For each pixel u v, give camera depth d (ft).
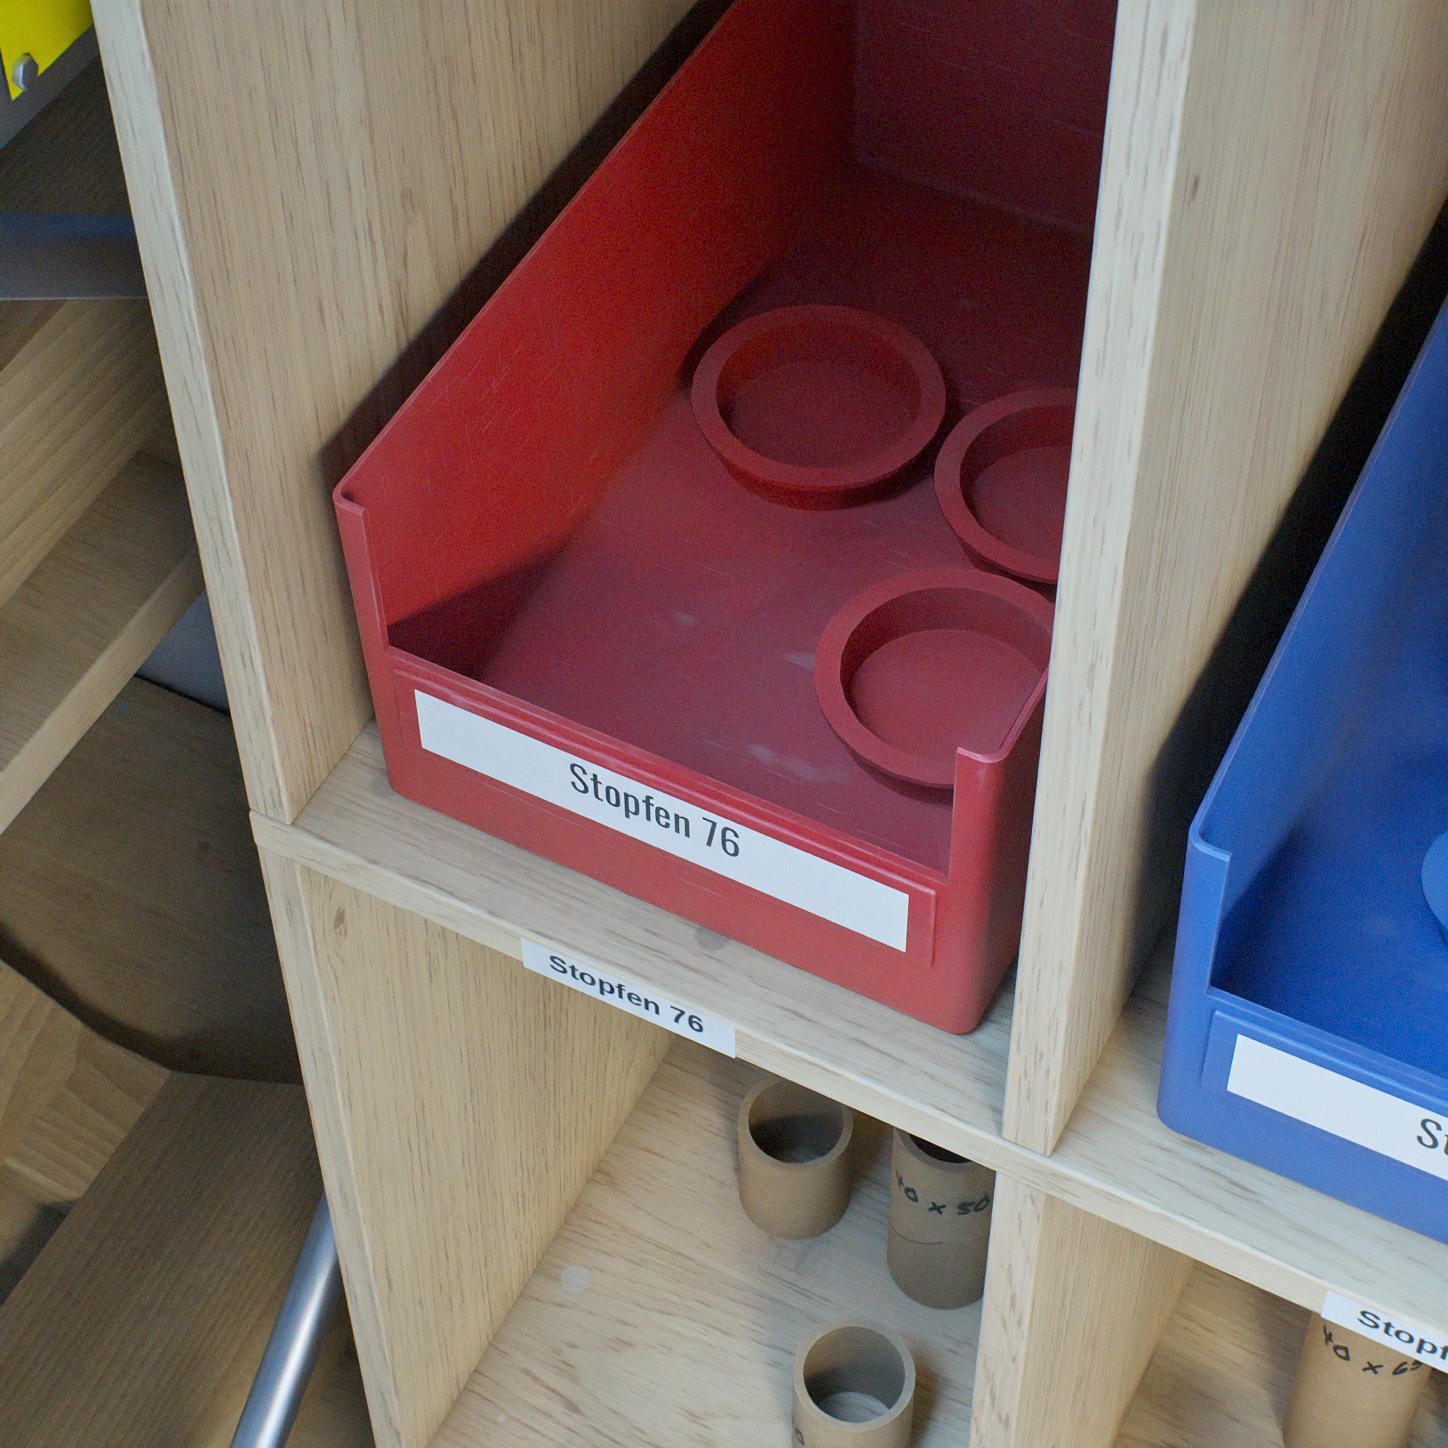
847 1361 3.808
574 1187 4.027
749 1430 3.833
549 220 2.921
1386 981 2.690
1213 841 2.389
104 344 3.231
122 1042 5.442
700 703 2.917
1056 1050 2.470
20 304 3.134
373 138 2.538
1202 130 1.826
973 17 3.251
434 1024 3.352
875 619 2.925
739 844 2.608
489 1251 3.789
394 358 2.712
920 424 3.086
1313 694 2.654
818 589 3.016
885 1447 3.700
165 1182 5.033
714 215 3.138
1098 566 2.057
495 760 2.708
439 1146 3.497
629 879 2.751
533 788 2.709
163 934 5.602
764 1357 3.901
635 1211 4.048
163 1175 5.051
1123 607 2.088
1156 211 1.822
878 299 3.304
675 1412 3.851
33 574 3.380
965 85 3.317
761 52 3.114
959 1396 3.861
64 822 5.782
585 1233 4.027
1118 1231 3.162
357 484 2.594
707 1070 4.198
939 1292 3.914
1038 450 3.135
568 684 2.935
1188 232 1.884
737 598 3.009
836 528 3.072
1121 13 1.736
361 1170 3.296
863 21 3.329
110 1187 5.094
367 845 2.822
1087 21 3.181
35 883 5.685
